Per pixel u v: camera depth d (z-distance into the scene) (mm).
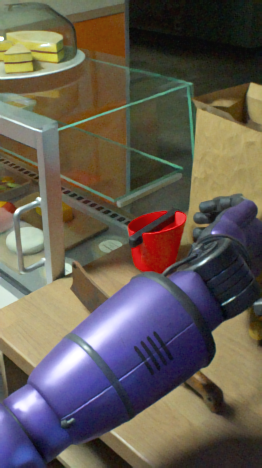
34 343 1011
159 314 639
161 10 6932
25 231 1590
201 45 6192
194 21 6083
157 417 838
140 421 836
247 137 981
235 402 842
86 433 627
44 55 1282
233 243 768
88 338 648
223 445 779
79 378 624
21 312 1088
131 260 1194
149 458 778
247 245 848
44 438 618
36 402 632
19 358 1001
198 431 806
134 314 646
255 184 999
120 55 2669
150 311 643
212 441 787
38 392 640
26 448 605
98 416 621
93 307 1017
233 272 686
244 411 825
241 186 1032
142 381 626
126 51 2679
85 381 622
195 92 4830
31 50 1296
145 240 1093
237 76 5134
